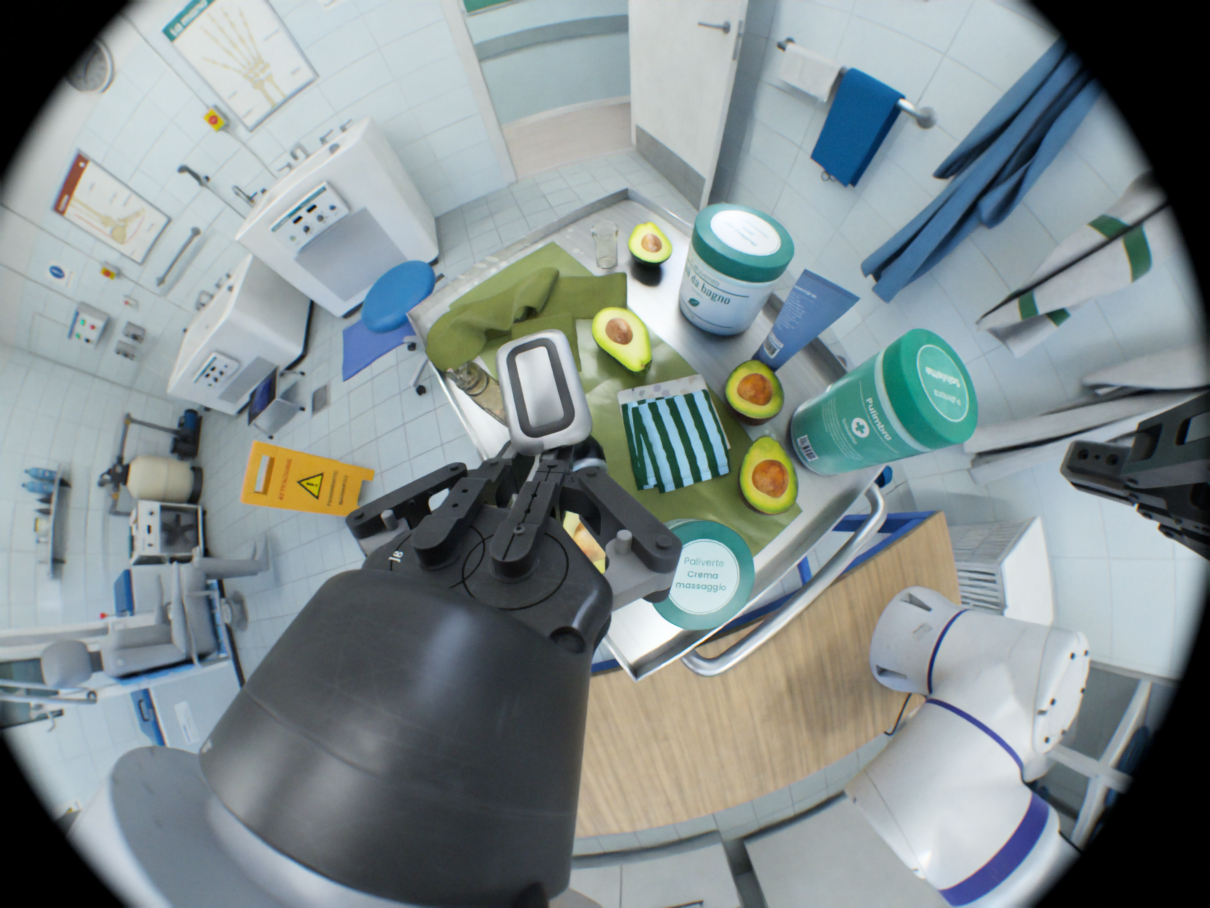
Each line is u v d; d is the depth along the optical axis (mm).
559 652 50
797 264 1189
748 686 347
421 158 1272
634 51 896
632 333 319
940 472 780
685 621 205
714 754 325
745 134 951
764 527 290
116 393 982
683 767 326
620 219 409
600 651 1036
